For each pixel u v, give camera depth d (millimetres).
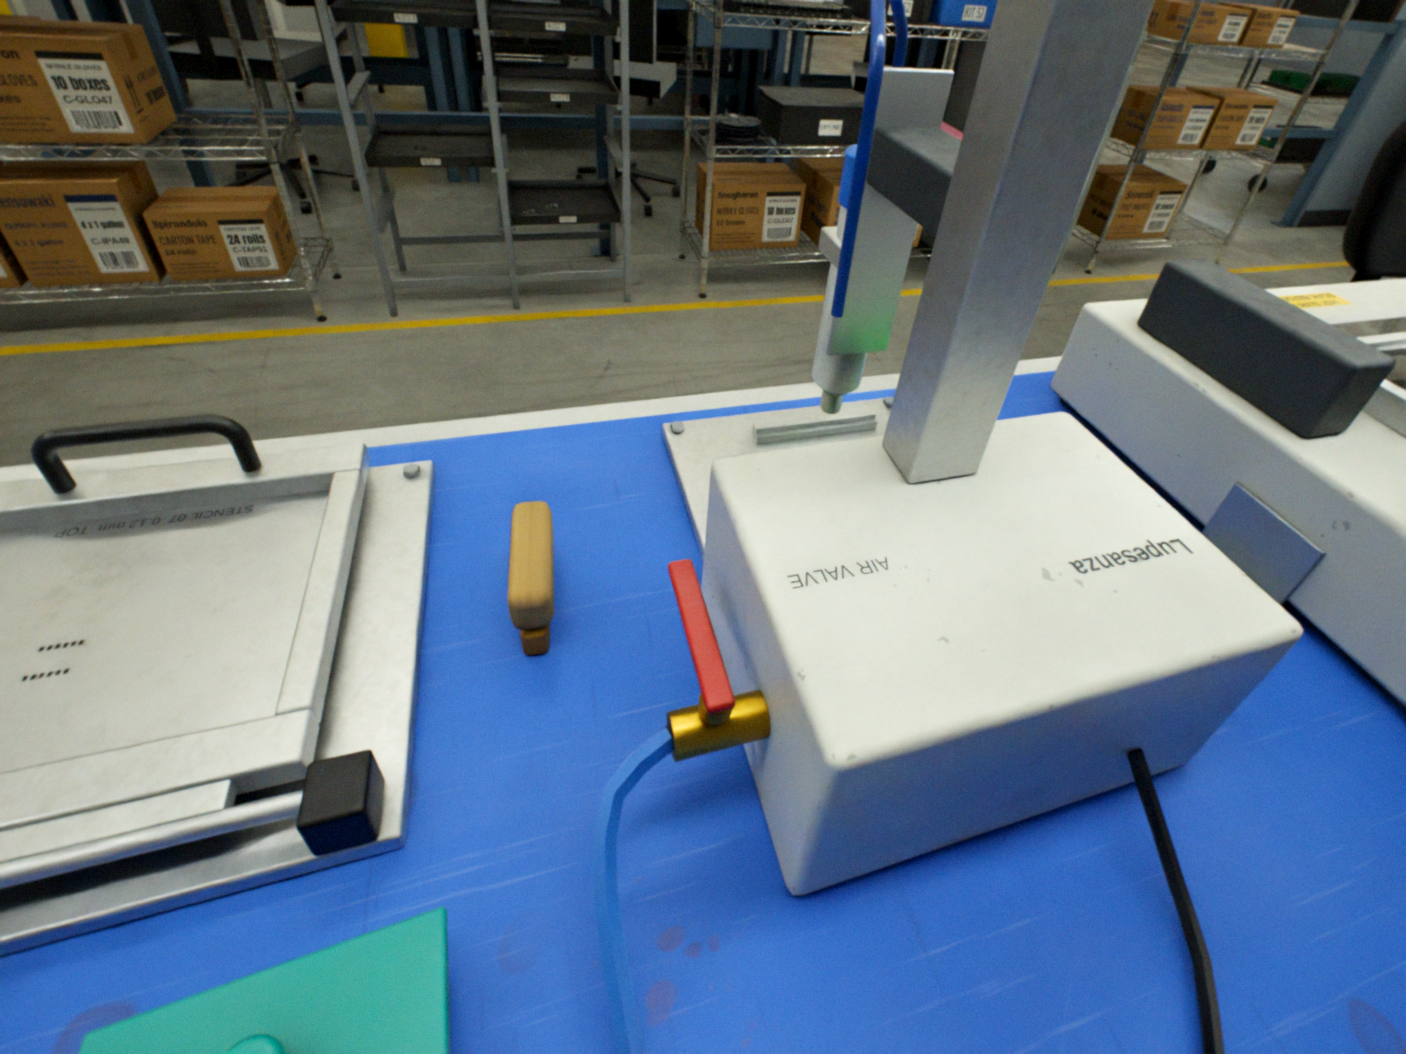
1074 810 305
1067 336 2754
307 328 2293
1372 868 296
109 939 239
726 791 298
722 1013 238
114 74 1828
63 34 1792
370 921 250
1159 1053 240
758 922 260
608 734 313
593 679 334
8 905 236
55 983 228
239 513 371
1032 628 254
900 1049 235
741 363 2367
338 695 305
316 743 288
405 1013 210
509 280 2454
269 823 263
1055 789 284
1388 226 1641
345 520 357
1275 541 402
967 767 238
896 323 2709
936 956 257
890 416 321
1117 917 273
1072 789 291
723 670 258
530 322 2459
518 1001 235
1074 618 259
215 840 257
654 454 473
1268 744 339
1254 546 415
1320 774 329
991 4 2454
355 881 259
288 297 2444
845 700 223
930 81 307
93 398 1911
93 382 1967
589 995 238
